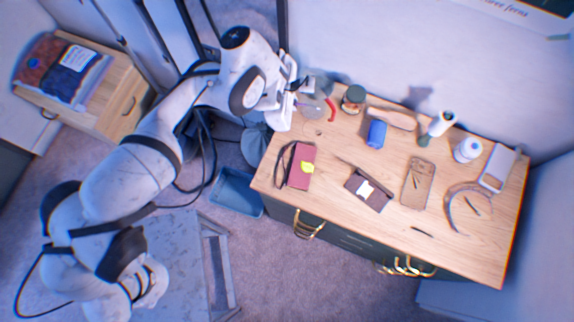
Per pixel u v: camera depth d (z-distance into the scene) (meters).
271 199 1.247
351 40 1.001
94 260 0.567
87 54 1.611
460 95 1.015
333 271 1.830
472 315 1.176
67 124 2.063
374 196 1.079
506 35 0.748
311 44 1.099
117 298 0.815
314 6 0.934
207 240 1.893
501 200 1.071
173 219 1.235
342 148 1.135
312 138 1.148
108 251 0.563
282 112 0.827
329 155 1.128
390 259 1.417
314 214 1.086
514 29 0.724
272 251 1.869
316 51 1.123
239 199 1.960
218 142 2.071
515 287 1.003
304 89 0.830
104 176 0.542
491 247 1.027
